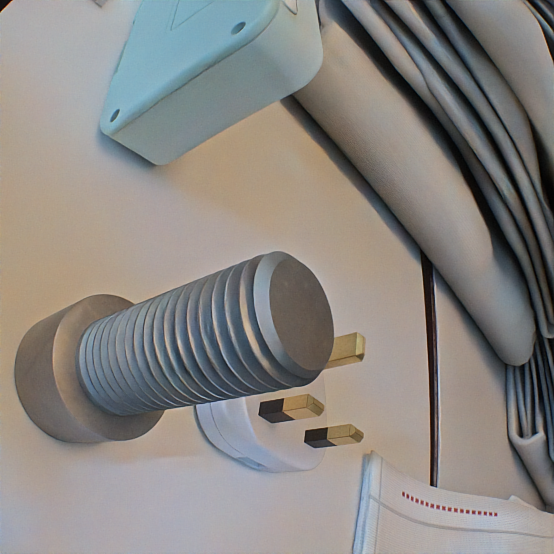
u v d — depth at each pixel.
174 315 0.071
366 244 0.272
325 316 0.074
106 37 0.141
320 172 0.248
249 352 0.064
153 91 0.114
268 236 0.190
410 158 0.262
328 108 0.233
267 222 0.193
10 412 0.088
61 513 0.089
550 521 0.258
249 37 0.099
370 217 0.289
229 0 0.109
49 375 0.081
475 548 0.213
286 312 0.065
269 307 0.063
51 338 0.084
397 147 0.255
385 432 0.228
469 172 0.395
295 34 0.104
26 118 0.109
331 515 0.173
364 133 0.245
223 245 0.166
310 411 0.123
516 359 0.476
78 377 0.084
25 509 0.081
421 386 0.285
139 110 0.118
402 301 0.295
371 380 0.230
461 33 0.233
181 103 0.117
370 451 0.211
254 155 0.199
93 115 0.130
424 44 0.226
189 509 0.120
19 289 0.098
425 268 0.380
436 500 0.225
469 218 0.306
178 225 0.150
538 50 0.204
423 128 0.265
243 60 0.105
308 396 0.123
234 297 0.066
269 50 0.103
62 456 0.095
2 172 0.100
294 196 0.217
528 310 0.433
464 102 0.274
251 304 0.064
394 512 0.200
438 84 0.244
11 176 0.102
